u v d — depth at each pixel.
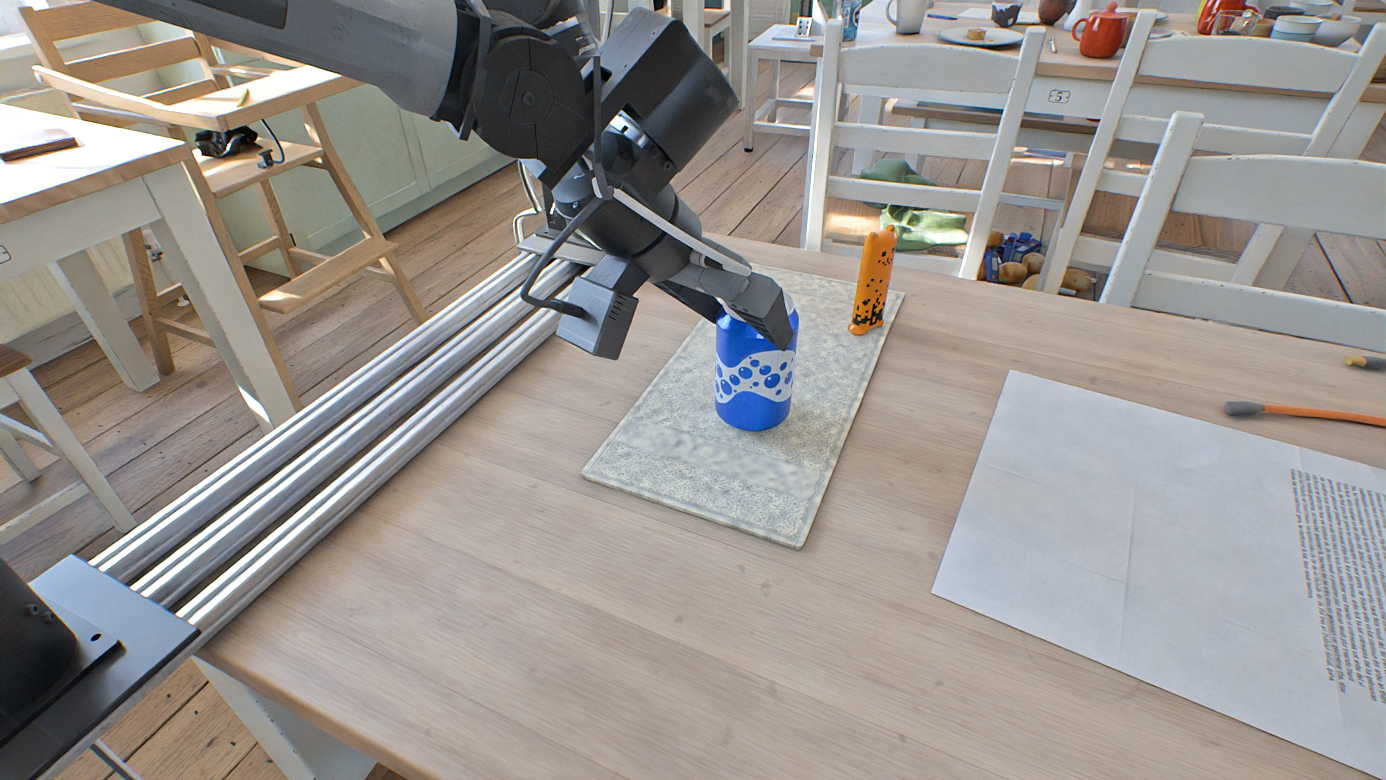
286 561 0.499
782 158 3.239
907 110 2.314
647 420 0.618
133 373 1.892
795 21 5.021
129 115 1.474
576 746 0.398
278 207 2.095
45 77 1.500
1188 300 0.874
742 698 0.418
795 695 0.418
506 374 0.685
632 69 0.360
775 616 0.462
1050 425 0.603
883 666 0.432
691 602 0.472
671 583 0.485
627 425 0.613
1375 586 0.466
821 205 1.504
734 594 0.476
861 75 1.304
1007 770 0.382
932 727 0.401
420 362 0.705
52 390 1.950
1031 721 0.402
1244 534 0.504
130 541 0.503
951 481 0.554
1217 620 0.450
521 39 0.317
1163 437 0.587
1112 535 0.506
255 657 0.448
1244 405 0.601
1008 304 0.762
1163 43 1.273
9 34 1.904
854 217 1.641
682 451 0.585
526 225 2.731
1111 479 0.550
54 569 0.475
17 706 0.389
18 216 1.097
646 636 0.452
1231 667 0.424
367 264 1.836
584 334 0.433
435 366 0.663
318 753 0.648
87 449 1.747
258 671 0.440
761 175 3.079
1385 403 0.615
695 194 2.930
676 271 0.446
